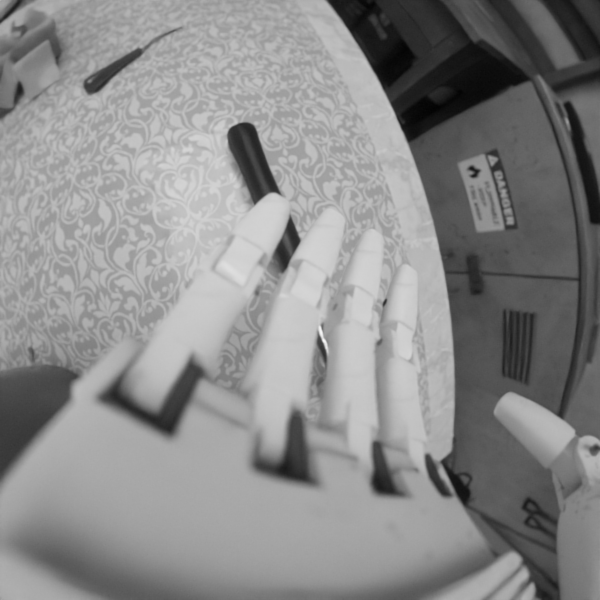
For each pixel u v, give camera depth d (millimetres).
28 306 164
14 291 154
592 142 245
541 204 318
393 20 316
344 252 274
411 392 61
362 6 523
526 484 765
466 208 520
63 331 184
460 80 356
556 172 253
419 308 323
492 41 166
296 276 67
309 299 66
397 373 65
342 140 257
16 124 113
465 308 653
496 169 386
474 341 652
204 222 224
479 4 168
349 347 61
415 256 310
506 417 50
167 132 196
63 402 127
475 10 158
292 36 214
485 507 1134
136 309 211
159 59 170
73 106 146
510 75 285
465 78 343
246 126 188
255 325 252
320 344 213
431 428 376
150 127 189
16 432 65
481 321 603
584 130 250
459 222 562
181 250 220
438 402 370
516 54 210
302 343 52
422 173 604
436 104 604
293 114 235
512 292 472
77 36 108
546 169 271
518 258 426
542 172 283
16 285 155
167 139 198
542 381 419
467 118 381
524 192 346
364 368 57
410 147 593
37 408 97
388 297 88
